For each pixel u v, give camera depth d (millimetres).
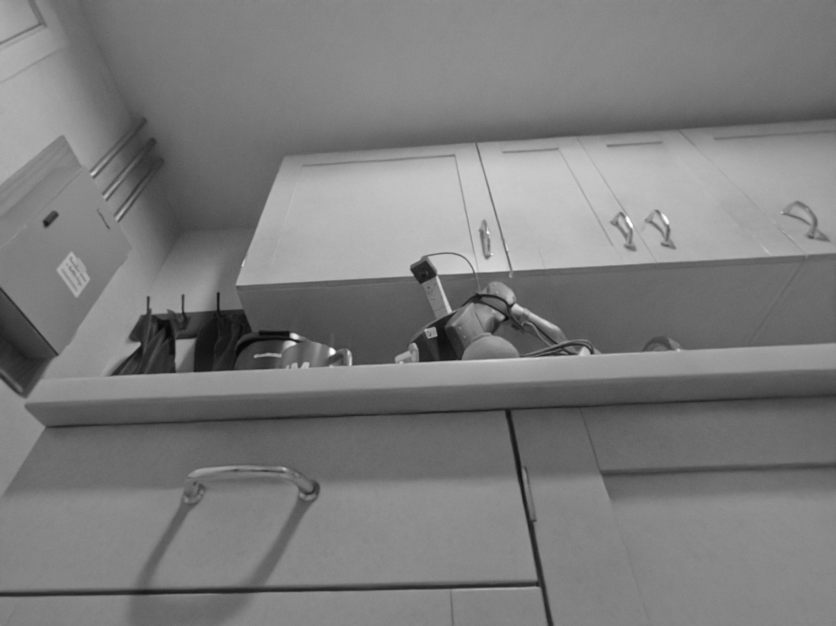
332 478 442
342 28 1362
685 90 1478
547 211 1202
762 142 1381
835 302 1094
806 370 448
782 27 1357
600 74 1446
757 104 1507
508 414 492
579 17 1341
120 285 1446
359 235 1184
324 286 1066
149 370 1179
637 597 355
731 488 416
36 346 1042
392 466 447
